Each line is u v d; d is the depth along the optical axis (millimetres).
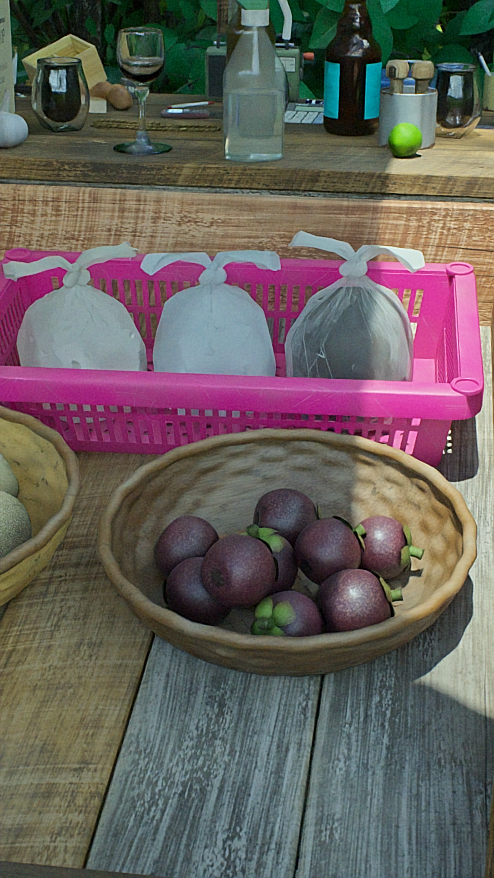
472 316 1419
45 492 1278
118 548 1184
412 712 1072
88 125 2030
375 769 1021
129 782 1012
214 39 4286
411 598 1179
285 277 1531
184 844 962
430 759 1029
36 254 1559
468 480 1347
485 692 1091
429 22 4113
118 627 1162
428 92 1919
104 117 2090
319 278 1528
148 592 1183
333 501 1287
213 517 1277
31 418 1292
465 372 1319
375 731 1055
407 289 1619
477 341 1373
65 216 1640
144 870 943
